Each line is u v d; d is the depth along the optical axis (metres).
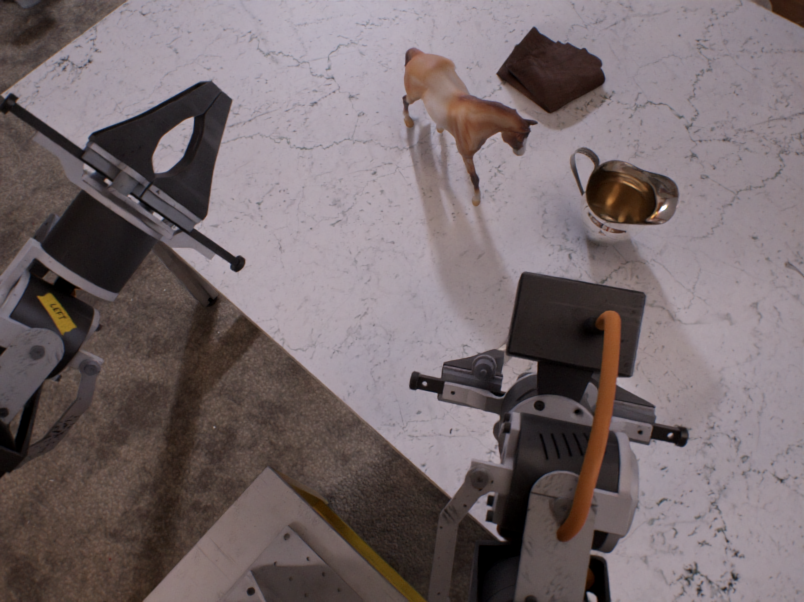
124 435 1.391
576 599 0.250
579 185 0.664
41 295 0.367
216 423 1.392
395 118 0.777
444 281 0.685
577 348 0.313
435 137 0.763
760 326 0.647
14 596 1.266
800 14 0.990
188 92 0.404
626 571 0.561
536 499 0.252
